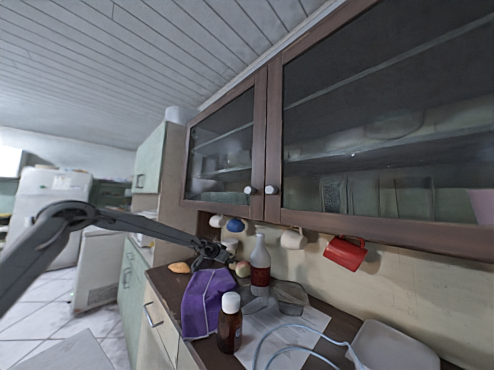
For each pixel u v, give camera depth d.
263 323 0.438
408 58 0.270
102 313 1.283
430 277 0.379
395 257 0.426
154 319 0.580
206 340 0.383
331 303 0.520
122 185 3.005
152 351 0.556
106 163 2.862
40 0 0.710
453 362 0.342
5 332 1.088
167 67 1.066
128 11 0.743
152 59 1.006
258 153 0.457
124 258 1.307
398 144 0.249
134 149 3.093
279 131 0.411
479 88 0.336
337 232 0.287
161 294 0.553
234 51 0.935
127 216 0.333
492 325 0.316
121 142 2.684
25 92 1.381
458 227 0.193
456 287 0.351
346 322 0.450
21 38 0.890
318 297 0.551
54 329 1.122
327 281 0.537
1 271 0.213
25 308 1.314
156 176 0.892
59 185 1.999
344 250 0.400
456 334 0.344
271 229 0.728
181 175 0.943
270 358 0.340
